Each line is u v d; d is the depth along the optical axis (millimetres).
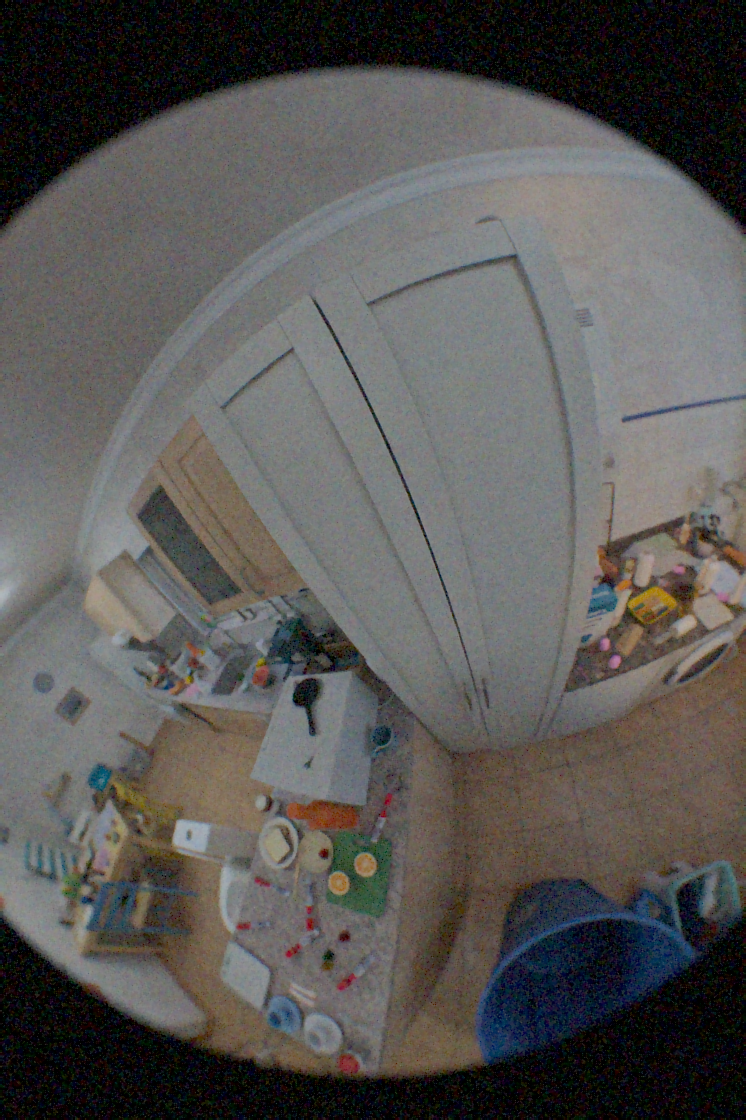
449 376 246
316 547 436
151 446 893
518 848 674
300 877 427
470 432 286
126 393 629
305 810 451
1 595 634
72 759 1271
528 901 359
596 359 368
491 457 301
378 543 415
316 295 189
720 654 476
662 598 589
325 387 266
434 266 154
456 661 589
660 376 412
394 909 300
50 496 669
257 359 243
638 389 485
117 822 755
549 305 153
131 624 1465
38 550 858
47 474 546
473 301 179
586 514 312
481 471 316
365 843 495
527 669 602
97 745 1671
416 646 579
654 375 422
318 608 1428
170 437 866
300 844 520
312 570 460
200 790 1625
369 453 317
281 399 285
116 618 1487
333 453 330
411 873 421
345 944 223
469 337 210
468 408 267
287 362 252
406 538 393
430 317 202
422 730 898
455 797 1059
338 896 354
